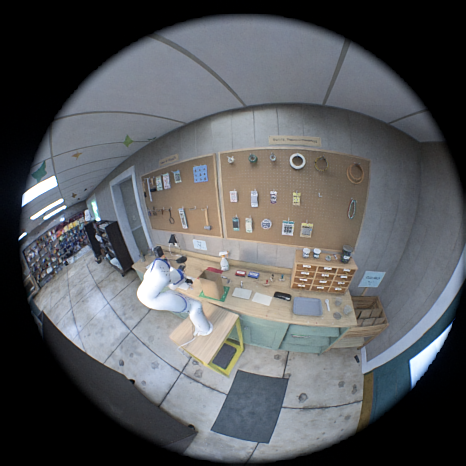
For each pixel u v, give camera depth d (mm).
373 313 879
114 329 1226
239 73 342
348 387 552
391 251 816
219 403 672
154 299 442
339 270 891
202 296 1090
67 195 1169
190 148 1072
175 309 508
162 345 1261
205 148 1035
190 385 835
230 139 939
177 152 1128
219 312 925
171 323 1618
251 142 907
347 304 851
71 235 2726
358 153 650
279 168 918
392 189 623
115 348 941
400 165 491
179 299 540
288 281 1212
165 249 1831
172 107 580
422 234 467
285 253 1246
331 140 696
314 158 794
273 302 1012
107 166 1254
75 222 2901
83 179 1089
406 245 701
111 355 803
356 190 767
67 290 1418
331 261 951
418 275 467
